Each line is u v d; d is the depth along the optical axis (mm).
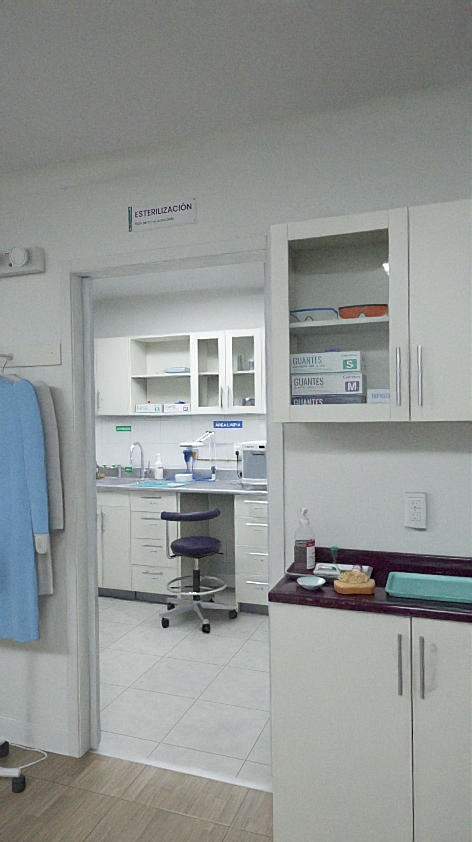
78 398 2422
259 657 3377
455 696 1584
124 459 5083
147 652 3472
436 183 1895
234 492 4066
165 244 2242
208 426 4797
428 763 1612
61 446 2430
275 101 1897
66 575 2419
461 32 1568
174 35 1562
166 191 2236
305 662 1729
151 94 1846
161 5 1447
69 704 2426
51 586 2373
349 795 1691
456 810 1589
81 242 2375
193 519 3823
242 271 4156
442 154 1887
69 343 2391
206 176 2177
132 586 4393
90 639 2474
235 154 2134
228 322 4717
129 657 3405
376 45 1617
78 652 2415
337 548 1935
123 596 4495
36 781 2268
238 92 1841
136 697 2923
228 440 4738
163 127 2058
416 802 1626
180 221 2212
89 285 2447
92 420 2459
